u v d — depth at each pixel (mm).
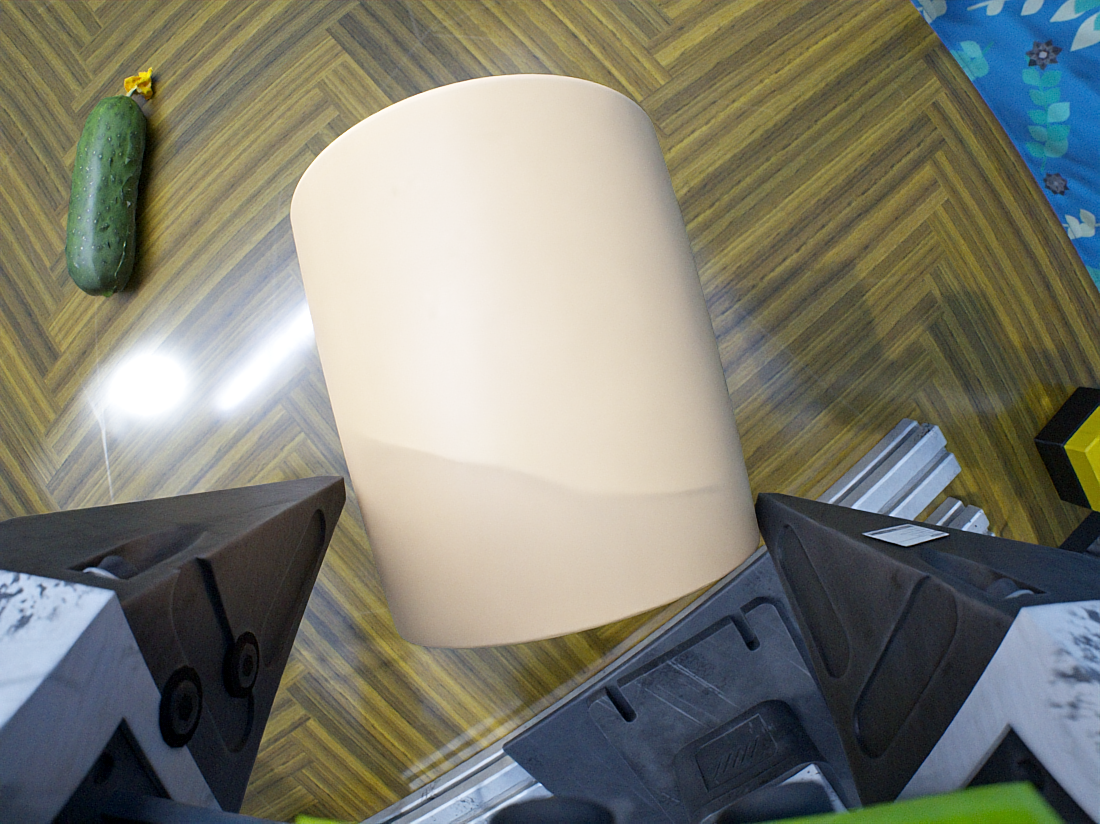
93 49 334
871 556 68
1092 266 346
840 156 346
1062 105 291
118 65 336
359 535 370
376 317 85
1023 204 347
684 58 340
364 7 335
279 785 392
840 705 69
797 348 359
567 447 79
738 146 346
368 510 94
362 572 373
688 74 341
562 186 83
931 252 352
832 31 336
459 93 82
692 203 350
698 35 338
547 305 80
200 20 334
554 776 339
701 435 87
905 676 58
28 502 369
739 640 319
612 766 339
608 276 83
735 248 352
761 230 351
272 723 386
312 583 87
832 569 77
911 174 347
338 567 373
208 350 358
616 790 341
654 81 342
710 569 83
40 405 361
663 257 91
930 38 335
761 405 362
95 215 305
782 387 361
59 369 359
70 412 362
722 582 369
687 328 91
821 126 344
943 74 338
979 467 367
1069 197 329
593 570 78
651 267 88
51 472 366
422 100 82
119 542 54
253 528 66
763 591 327
